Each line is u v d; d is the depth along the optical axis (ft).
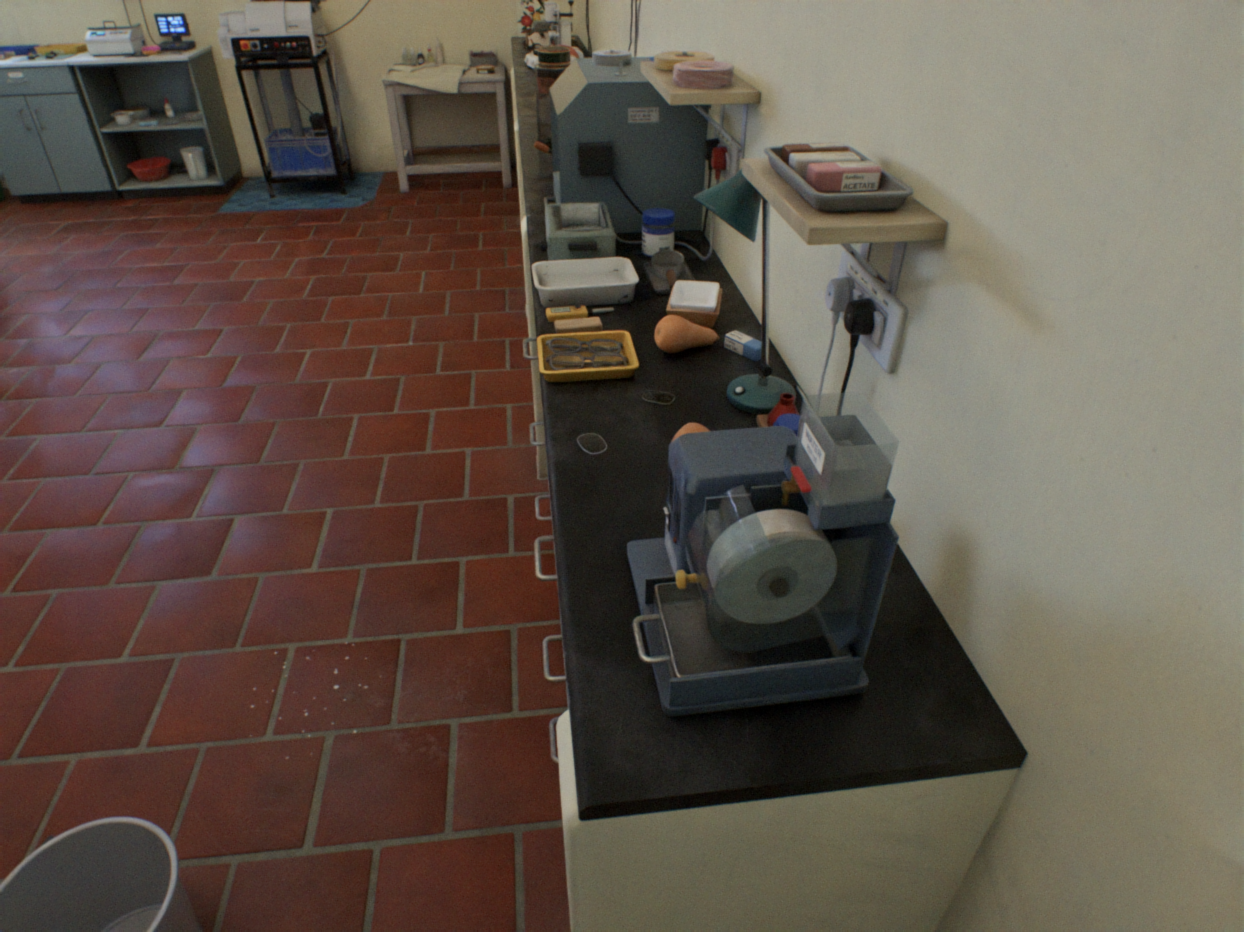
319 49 14.701
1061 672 2.225
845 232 2.629
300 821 4.996
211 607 6.536
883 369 3.177
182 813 5.040
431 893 4.631
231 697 5.787
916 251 2.888
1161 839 1.881
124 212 15.166
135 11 15.091
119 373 9.847
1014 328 2.334
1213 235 1.623
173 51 14.930
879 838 2.609
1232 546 1.632
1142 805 1.938
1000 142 2.330
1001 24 2.277
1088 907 2.166
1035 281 2.219
